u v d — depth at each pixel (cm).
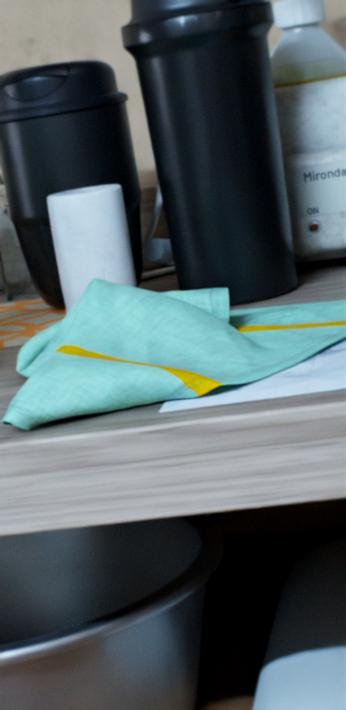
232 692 85.6
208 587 103.2
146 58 85.3
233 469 61.0
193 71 83.9
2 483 62.7
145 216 108.0
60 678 73.6
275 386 64.3
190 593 76.8
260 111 85.5
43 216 91.1
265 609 97.3
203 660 90.8
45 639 72.0
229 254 86.1
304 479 60.6
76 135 89.9
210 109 84.3
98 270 87.0
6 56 109.2
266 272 86.7
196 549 85.2
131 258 88.6
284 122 92.9
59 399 63.5
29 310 96.7
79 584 93.9
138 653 75.8
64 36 108.2
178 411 62.8
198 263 86.9
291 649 78.9
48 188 90.5
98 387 63.7
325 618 81.3
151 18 84.0
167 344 69.1
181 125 85.0
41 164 90.3
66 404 63.4
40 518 62.8
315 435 60.1
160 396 64.3
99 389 63.7
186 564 87.1
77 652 73.5
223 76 84.1
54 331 75.5
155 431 61.2
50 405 63.4
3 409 69.2
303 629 80.9
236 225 85.8
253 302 87.1
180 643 78.8
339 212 92.1
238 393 64.1
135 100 108.3
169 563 89.2
